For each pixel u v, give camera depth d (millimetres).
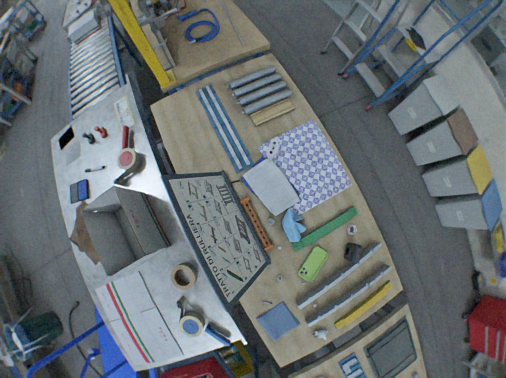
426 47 1185
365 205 845
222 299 509
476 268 1565
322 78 1901
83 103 1028
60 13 2227
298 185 853
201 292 777
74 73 1090
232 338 746
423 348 1450
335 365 723
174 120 892
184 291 775
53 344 1295
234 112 902
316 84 1886
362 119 1836
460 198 1393
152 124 1787
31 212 1614
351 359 723
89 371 1341
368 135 1810
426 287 1575
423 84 1245
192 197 621
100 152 864
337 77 1910
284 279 792
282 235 820
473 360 1196
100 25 1130
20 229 1572
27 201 1632
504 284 1107
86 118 894
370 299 758
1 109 1658
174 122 891
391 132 1825
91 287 758
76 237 791
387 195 1720
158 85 1859
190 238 532
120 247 722
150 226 720
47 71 1940
